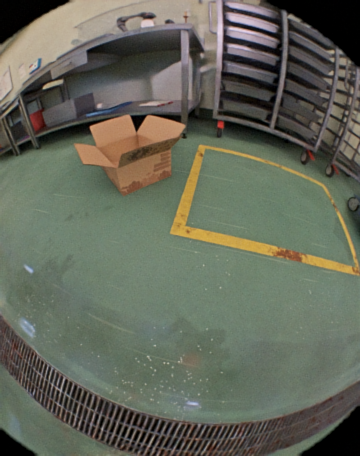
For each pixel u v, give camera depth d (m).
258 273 0.418
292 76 0.433
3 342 0.253
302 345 0.269
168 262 0.451
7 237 0.523
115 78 1.099
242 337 0.320
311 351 0.248
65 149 1.052
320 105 0.438
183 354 0.308
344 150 0.814
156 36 0.438
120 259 0.459
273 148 0.973
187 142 0.921
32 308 0.352
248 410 0.189
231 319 0.351
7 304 0.342
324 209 0.580
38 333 0.309
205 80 1.002
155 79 1.090
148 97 1.289
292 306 0.346
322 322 0.291
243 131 1.157
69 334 0.324
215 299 0.385
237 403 0.210
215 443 0.136
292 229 0.506
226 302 0.378
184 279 0.421
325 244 0.457
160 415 0.206
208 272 0.430
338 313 0.288
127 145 0.752
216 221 0.532
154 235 0.505
